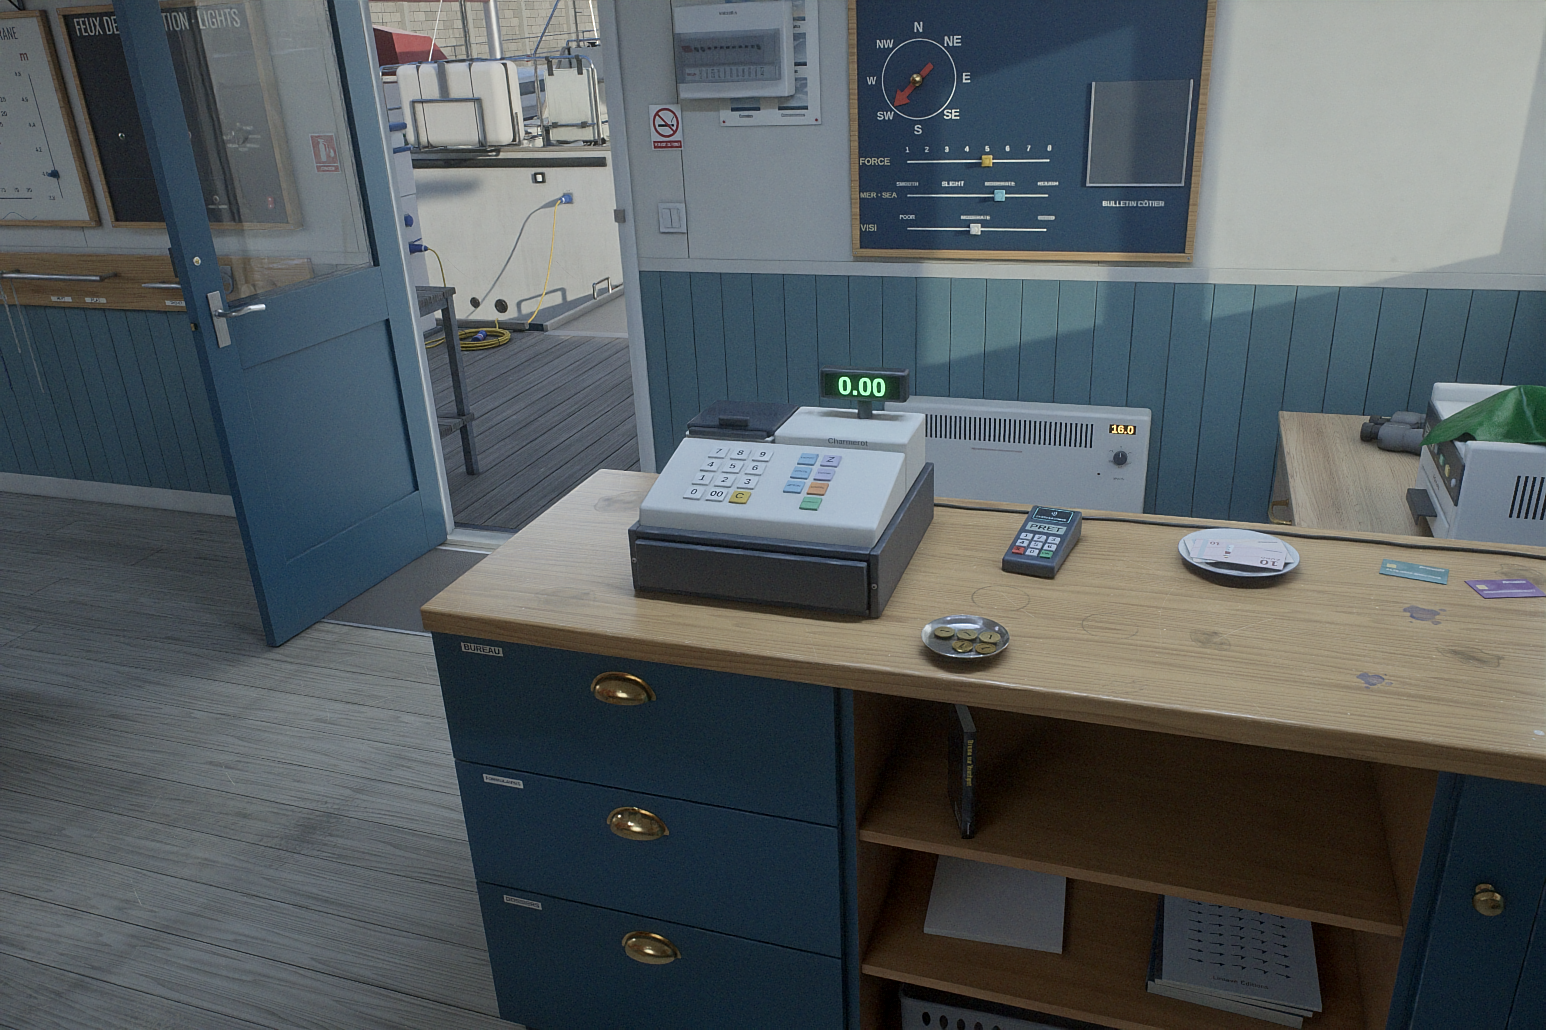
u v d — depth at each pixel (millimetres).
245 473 3411
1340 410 3130
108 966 2389
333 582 3791
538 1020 2054
